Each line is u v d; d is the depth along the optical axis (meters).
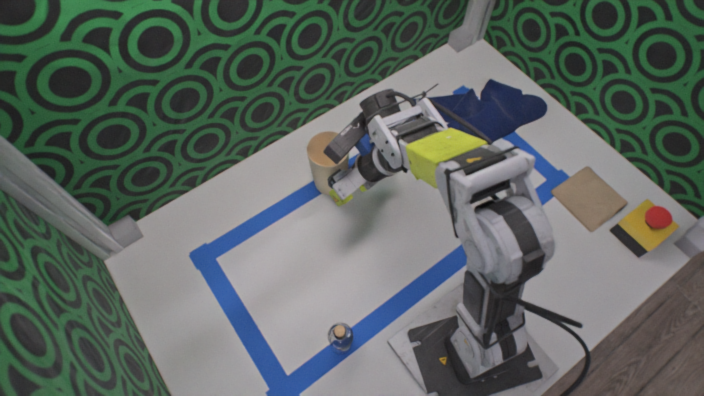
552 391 1.497
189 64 0.660
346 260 0.816
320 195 0.876
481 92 0.987
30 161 0.615
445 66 1.024
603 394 1.492
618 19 0.769
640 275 0.801
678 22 0.694
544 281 0.796
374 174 0.703
